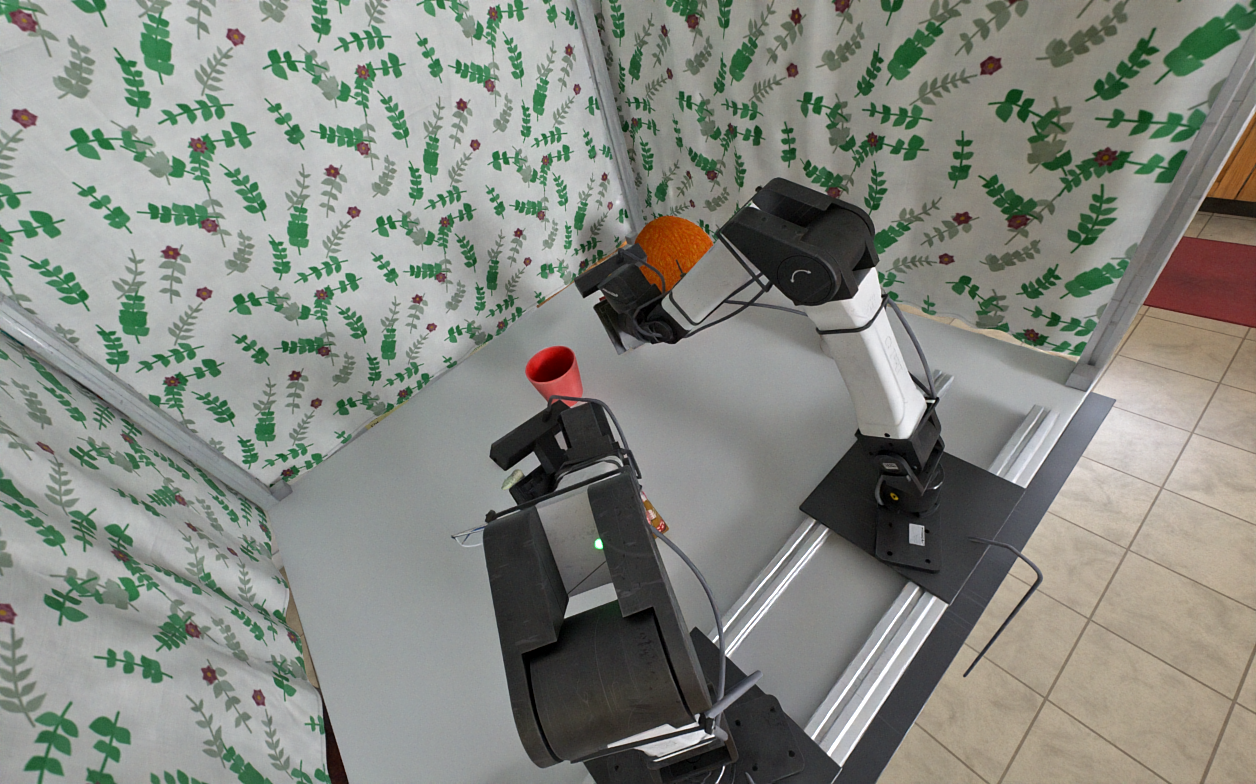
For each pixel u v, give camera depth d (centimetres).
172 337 85.0
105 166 72.6
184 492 82.7
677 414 91.7
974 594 59.4
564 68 110.2
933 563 58.5
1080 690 106.1
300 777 60.0
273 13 77.2
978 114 67.6
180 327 85.1
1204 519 121.4
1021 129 65.1
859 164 84.5
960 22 63.5
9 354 68.2
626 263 79.9
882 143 78.4
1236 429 133.5
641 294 71.9
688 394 94.5
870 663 55.1
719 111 99.4
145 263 79.0
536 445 61.0
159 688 50.5
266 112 81.5
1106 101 57.5
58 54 65.9
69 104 68.3
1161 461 133.1
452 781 60.4
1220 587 111.6
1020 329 81.4
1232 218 184.2
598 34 108.0
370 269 101.7
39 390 67.9
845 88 78.9
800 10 75.8
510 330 127.0
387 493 98.1
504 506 87.8
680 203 125.1
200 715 53.0
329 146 88.2
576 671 23.5
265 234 87.8
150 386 86.8
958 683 112.4
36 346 72.5
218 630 65.1
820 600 63.3
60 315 76.1
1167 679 103.6
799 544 66.4
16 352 70.3
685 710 23.4
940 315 90.7
